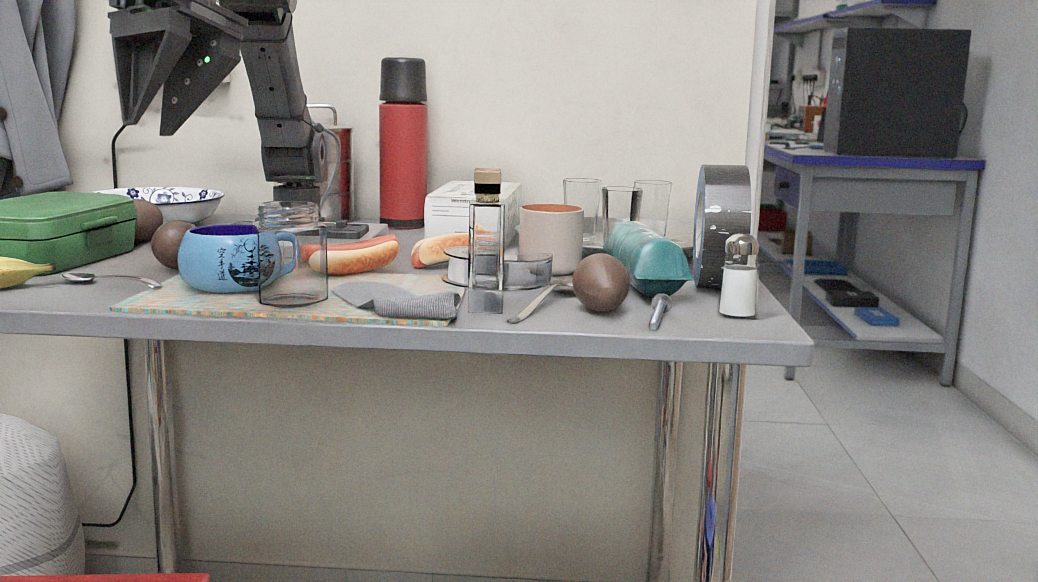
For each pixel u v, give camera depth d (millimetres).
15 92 1437
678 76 1530
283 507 1735
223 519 1748
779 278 4926
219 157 1608
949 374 3184
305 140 1252
